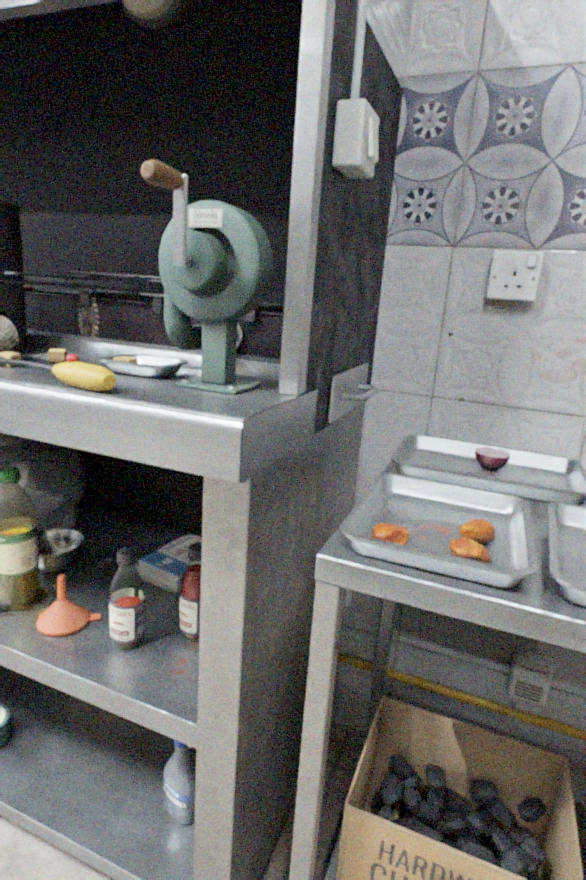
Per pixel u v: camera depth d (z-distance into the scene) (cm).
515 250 100.3
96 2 75.3
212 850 80.9
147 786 109.0
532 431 106.1
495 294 100.5
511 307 102.7
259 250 68.3
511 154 97.1
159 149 121.7
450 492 80.1
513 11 92.4
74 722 123.5
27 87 131.7
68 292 129.4
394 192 106.2
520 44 93.0
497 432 108.7
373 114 71.9
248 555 67.1
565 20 89.9
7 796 105.0
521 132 95.8
